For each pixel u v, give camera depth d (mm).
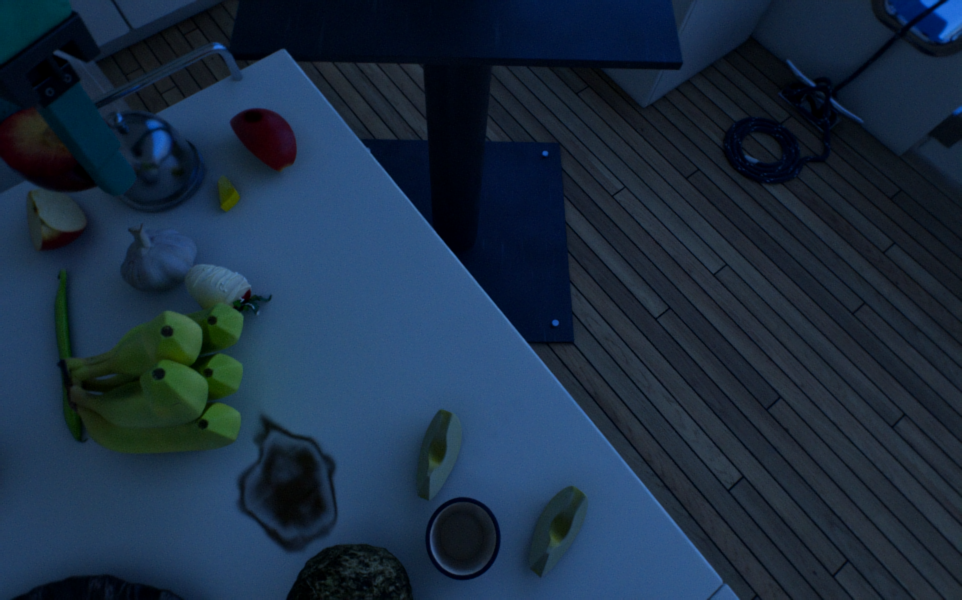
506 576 406
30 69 233
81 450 431
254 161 534
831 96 1678
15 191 515
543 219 1566
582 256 1540
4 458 427
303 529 414
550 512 411
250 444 436
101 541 408
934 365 1450
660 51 636
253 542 410
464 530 413
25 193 514
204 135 544
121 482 423
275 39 628
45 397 445
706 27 1552
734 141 1681
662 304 1493
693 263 1541
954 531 1299
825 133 1699
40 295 478
